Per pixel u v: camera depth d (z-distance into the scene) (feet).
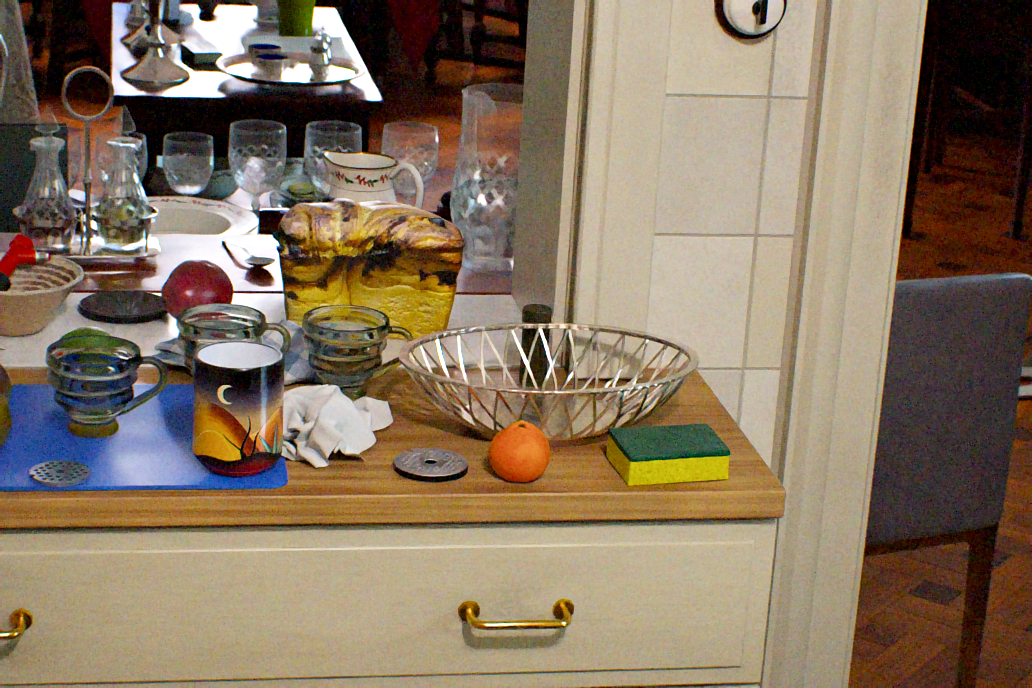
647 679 7.021
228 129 14.005
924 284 11.192
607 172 7.457
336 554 6.687
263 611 6.706
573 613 6.887
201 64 14.700
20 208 8.751
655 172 7.483
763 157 7.682
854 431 8.035
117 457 6.731
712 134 7.617
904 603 13.220
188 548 6.610
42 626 6.599
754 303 7.844
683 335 7.836
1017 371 11.596
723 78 7.560
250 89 14.050
